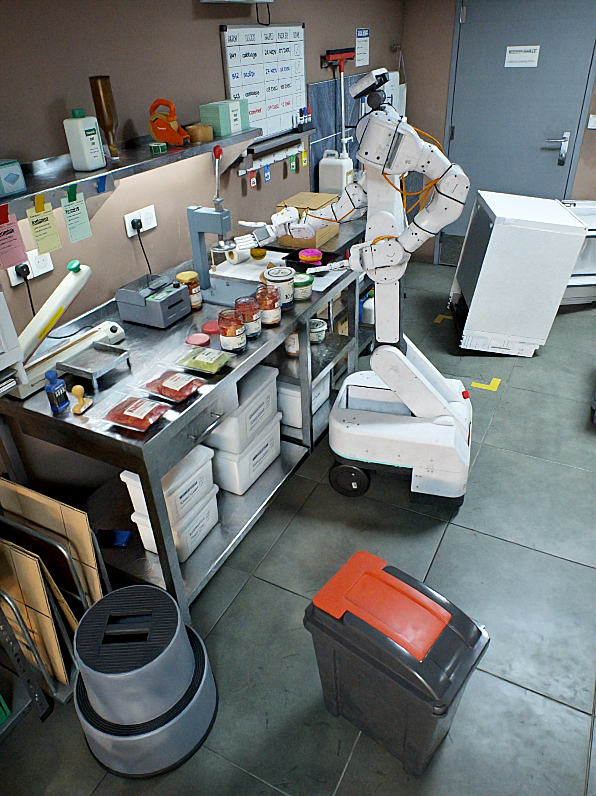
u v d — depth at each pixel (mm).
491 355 3603
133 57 2099
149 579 1973
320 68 3311
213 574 2020
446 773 1605
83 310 2152
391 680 1381
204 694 1661
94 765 1663
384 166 1766
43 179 1737
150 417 1547
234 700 1807
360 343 3489
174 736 1585
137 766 1592
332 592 1531
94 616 1607
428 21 4150
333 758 1651
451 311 3958
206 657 1719
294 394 2578
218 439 2198
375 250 1956
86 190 1731
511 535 2337
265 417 2322
